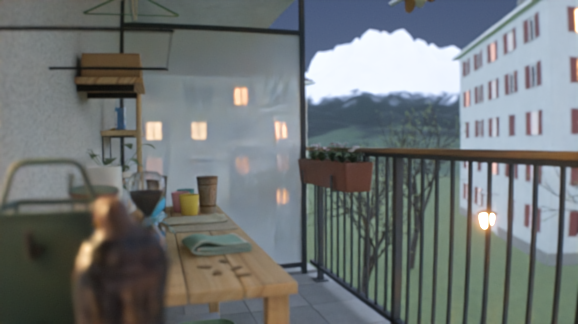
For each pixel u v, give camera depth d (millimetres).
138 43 3020
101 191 775
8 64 695
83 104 1488
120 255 391
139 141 1754
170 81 3099
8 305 434
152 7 4186
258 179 3318
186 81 3132
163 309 429
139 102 1749
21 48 766
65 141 1179
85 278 376
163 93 3088
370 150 2433
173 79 3104
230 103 3234
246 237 1144
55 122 1058
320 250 3250
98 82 1333
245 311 2653
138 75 1392
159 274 421
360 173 2334
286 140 3372
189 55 3131
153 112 3072
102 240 388
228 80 3223
